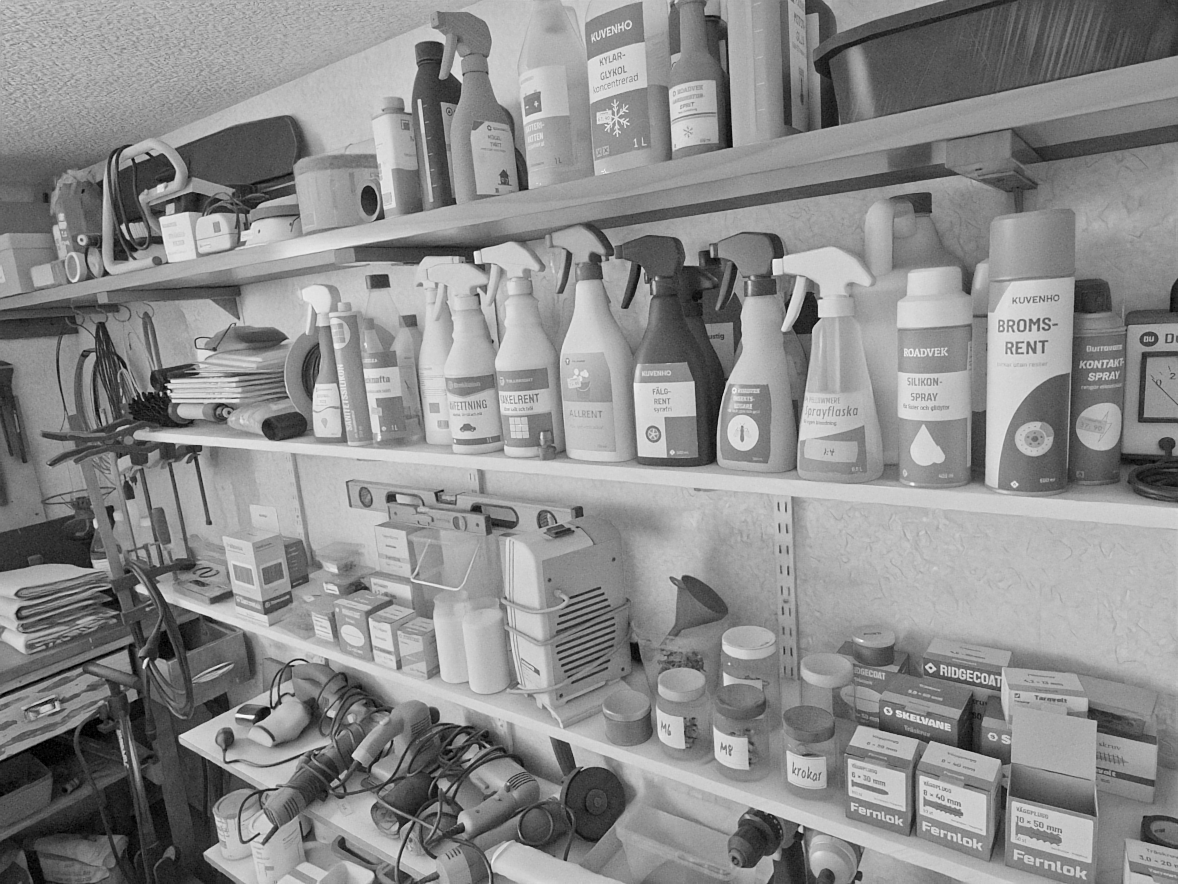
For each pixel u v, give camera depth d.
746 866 0.942
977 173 0.670
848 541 1.037
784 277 1.014
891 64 0.629
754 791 0.877
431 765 1.548
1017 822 0.722
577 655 1.068
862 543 1.025
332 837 1.822
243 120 1.651
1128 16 0.540
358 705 1.709
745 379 0.798
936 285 0.663
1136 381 0.682
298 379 1.394
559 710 1.058
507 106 1.226
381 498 1.476
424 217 0.970
